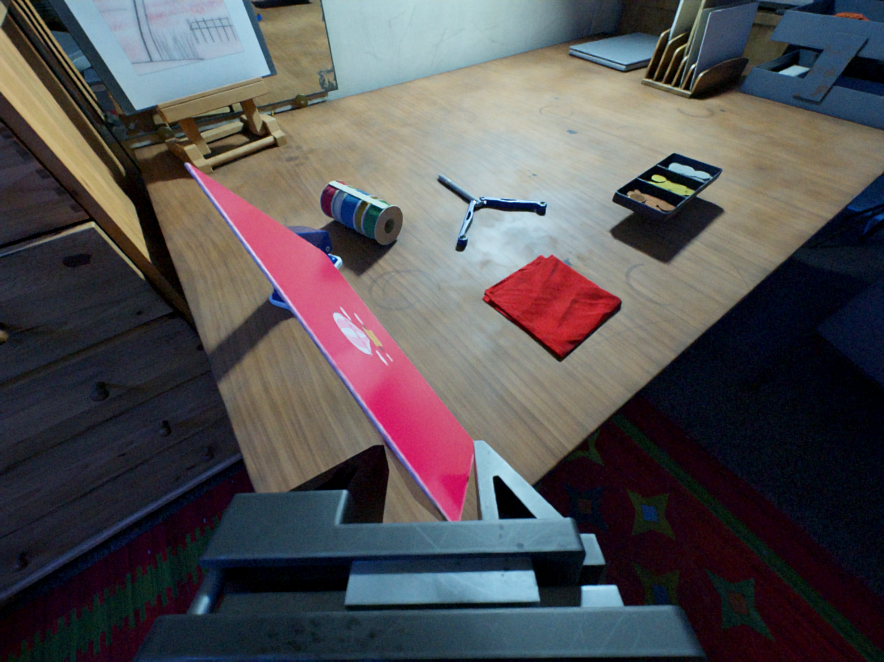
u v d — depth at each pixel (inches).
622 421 43.10
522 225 21.09
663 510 36.81
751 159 25.81
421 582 2.84
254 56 25.75
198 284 18.29
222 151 28.16
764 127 29.28
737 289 17.38
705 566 33.68
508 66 41.13
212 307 17.22
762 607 31.67
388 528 3.15
